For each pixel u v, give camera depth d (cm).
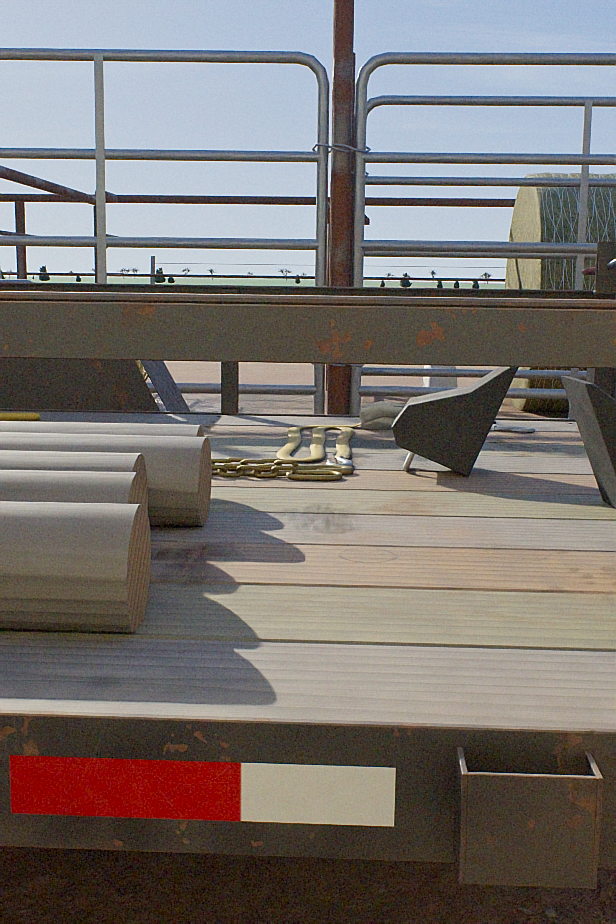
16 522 96.9
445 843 78.7
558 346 71.1
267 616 104.2
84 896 140.9
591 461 159.9
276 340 71.9
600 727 79.0
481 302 71.3
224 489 167.3
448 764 77.8
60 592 94.9
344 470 180.8
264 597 110.4
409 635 99.1
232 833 79.4
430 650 95.1
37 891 141.9
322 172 384.1
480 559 126.7
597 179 465.6
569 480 179.2
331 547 131.4
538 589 114.5
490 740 77.3
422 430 179.6
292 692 85.0
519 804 73.3
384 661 92.2
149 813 79.4
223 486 170.1
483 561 125.8
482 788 73.3
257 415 260.0
